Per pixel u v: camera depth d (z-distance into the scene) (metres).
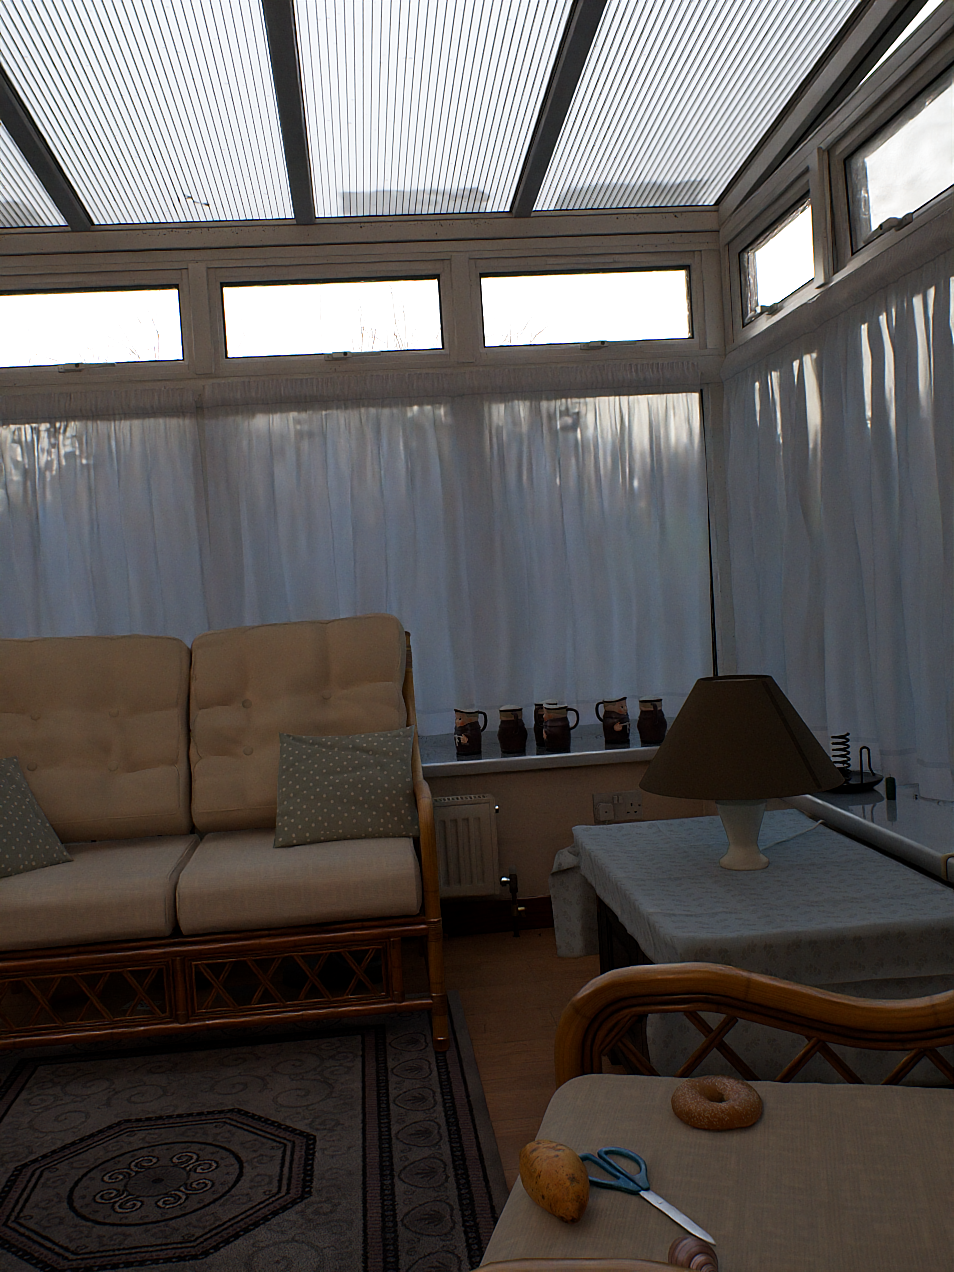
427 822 2.593
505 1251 0.997
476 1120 2.258
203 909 2.525
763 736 2.040
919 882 1.974
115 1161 2.181
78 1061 2.679
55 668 3.001
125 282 3.693
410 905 2.572
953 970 1.747
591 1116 1.230
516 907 3.438
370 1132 2.235
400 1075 2.490
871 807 2.434
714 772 2.025
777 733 2.049
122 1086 2.523
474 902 3.488
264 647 3.061
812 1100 1.235
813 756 2.060
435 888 2.590
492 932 3.497
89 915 2.504
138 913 2.512
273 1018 2.566
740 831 2.138
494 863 3.397
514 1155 2.123
